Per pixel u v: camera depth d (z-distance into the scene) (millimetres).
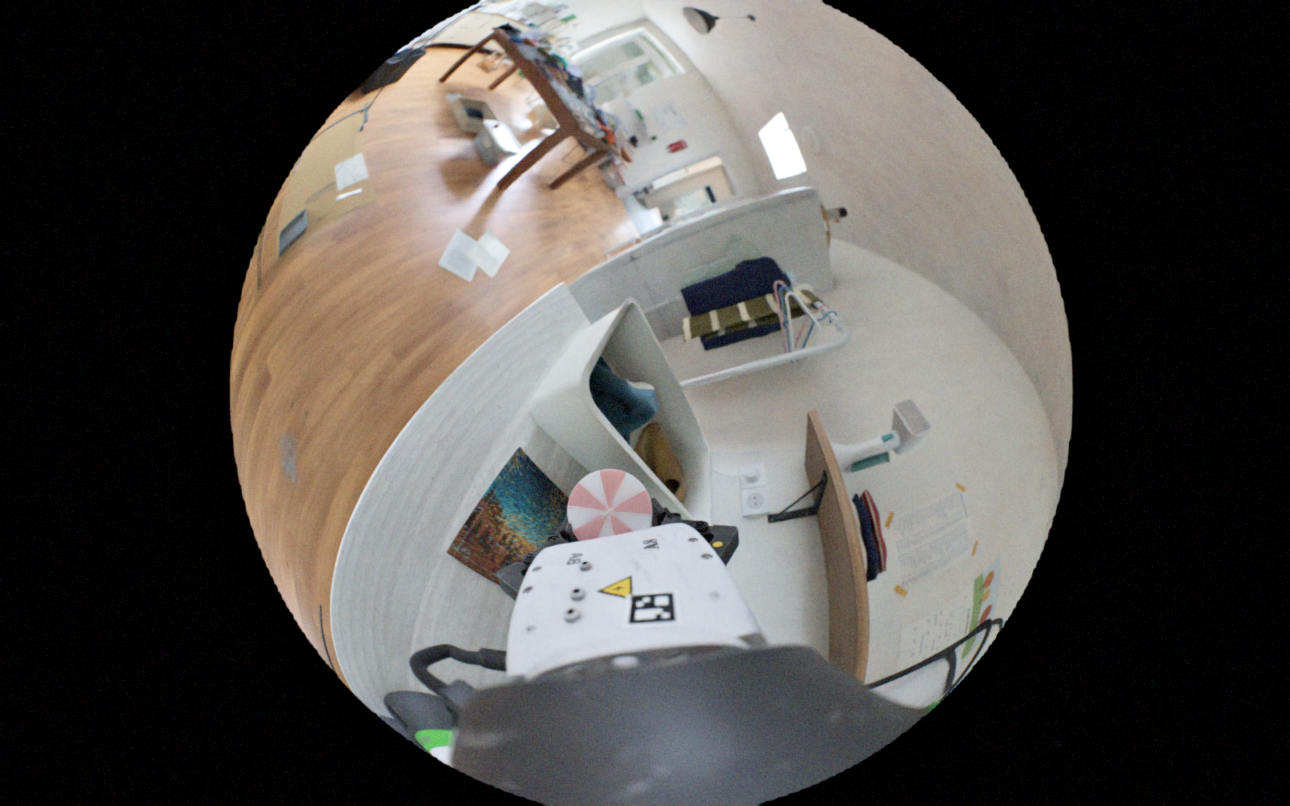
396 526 117
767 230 1049
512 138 989
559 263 1708
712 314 927
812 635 278
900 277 918
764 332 984
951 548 174
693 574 77
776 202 932
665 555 95
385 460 129
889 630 164
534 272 1426
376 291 488
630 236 3667
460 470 203
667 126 2612
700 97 2090
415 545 127
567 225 1915
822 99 555
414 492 148
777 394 856
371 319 479
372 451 442
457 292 881
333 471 268
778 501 578
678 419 656
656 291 1409
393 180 400
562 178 1665
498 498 234
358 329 425
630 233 3718
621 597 66
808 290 759
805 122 978
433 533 150
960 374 402
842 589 248
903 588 218
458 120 612
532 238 1444
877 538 246
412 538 128
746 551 520
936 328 576
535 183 1527
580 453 350
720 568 80
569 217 1972
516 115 1224
